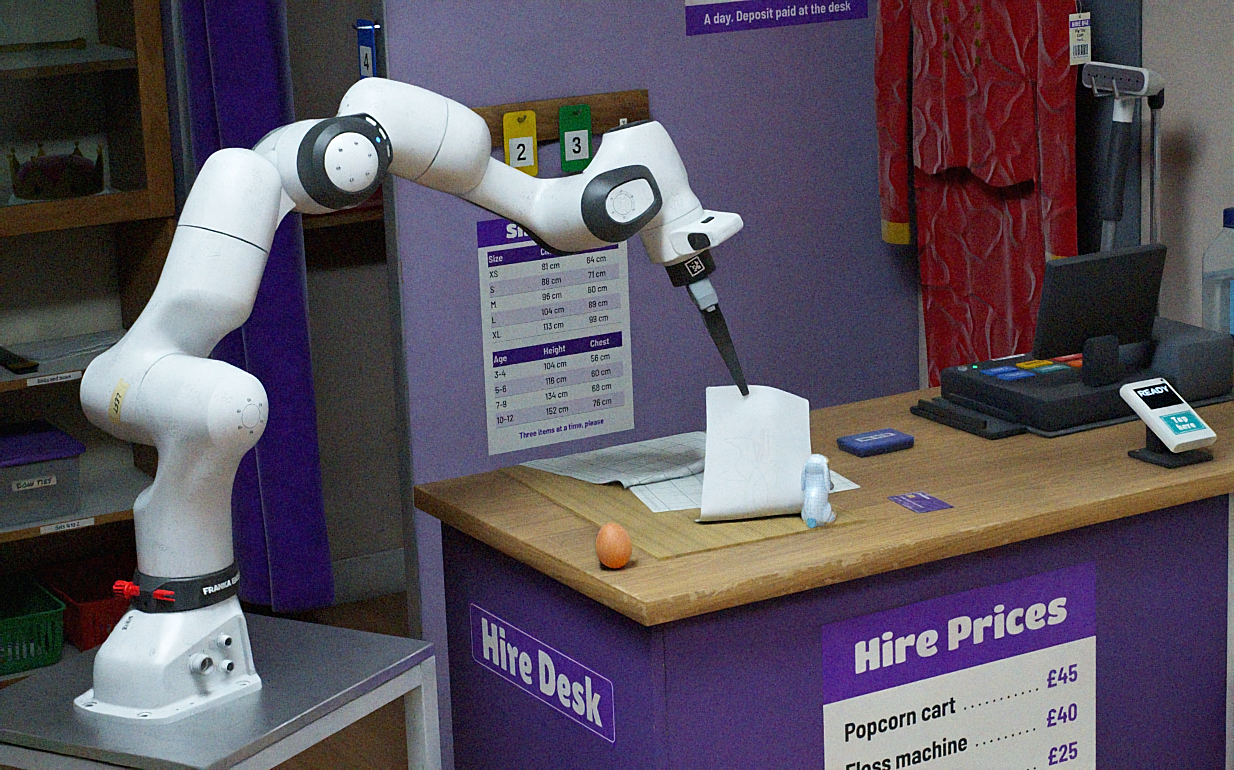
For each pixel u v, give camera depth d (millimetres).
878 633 3434
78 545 5771
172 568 3103
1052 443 3845
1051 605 3581
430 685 3291
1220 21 4444
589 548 3423
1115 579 3634
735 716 3339
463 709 3747
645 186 3400
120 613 5785
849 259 5182
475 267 4756
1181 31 4528
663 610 3225
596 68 4814
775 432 3513
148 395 3060
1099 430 3906
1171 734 3741
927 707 3499
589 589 3326
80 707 3085
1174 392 3768
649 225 3446
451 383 4771
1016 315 4852
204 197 3109
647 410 4999
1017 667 3569
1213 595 3737
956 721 3529
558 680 3480
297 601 5416
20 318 5616
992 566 3516
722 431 3525
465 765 3768
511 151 4710
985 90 4756
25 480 5378
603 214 3369
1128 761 3706
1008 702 3571
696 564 3345
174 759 2940
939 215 4999
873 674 3442
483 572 3627
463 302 4755
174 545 3096
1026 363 4082
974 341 4983
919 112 4948
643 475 3723
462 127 3260
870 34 5115
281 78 5249
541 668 3517
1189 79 4529
